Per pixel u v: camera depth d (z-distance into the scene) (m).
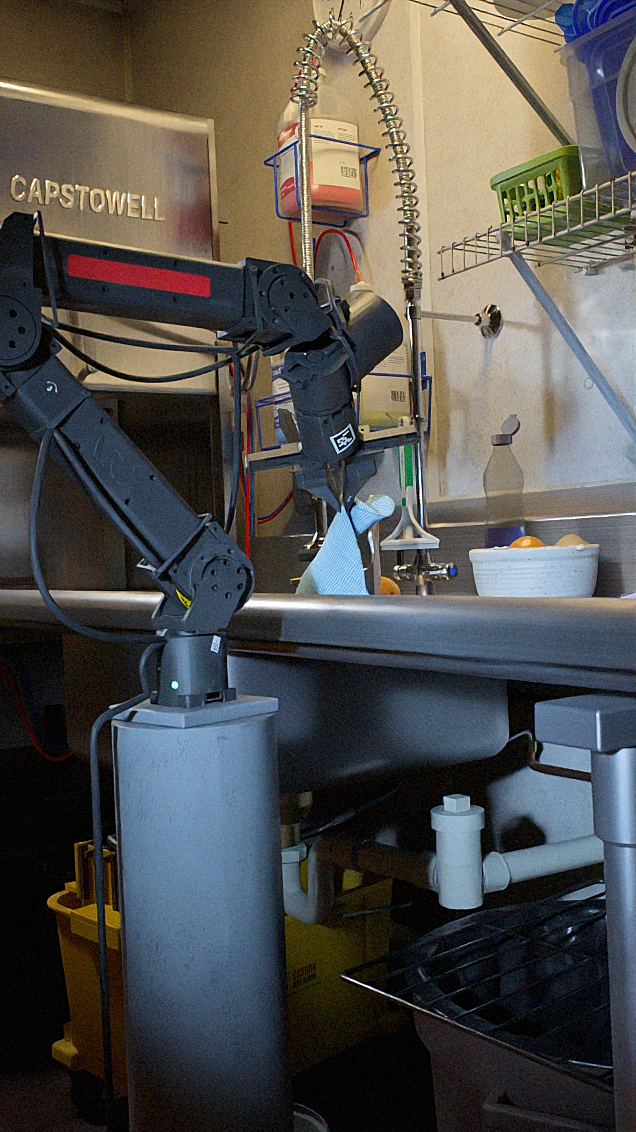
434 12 1.684
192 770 0.869
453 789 2.161
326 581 1.113
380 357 1.008
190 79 2.938
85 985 1.859
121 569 2.972
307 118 1.888
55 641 2.267
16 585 2.845
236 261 2.778
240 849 0.881
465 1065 1.072
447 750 1.571
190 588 0.907
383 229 2.268
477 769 2.099
